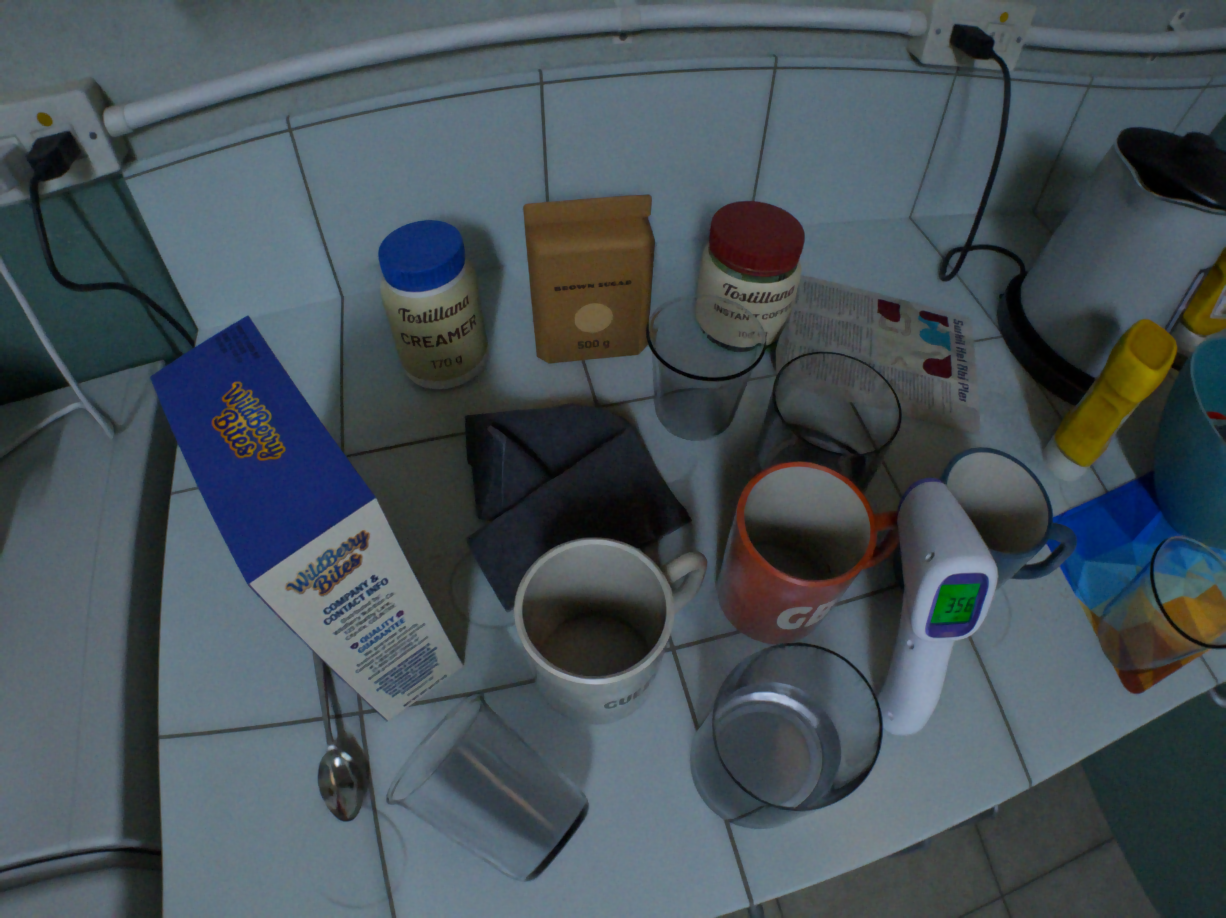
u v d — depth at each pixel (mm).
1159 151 416
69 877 326
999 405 548
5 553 450
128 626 427
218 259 540
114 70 390
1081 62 573
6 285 487
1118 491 494
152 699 432
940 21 491
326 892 332
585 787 378
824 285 629
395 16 432
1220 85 618
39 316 524
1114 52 569
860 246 668
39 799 344
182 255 524
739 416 537
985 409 545
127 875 334
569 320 520
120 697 392
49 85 382
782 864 349
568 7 461
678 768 385
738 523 372
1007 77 469
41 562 447
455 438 522
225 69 421
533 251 469
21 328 526
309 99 465
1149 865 932
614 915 334
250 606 438
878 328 597
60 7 351
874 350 581
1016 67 570
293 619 267
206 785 363
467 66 482
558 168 567
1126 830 975
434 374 530
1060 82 578
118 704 388
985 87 573
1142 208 415
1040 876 976
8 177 374
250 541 244
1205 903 850
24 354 549
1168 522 475
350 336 586
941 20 491
